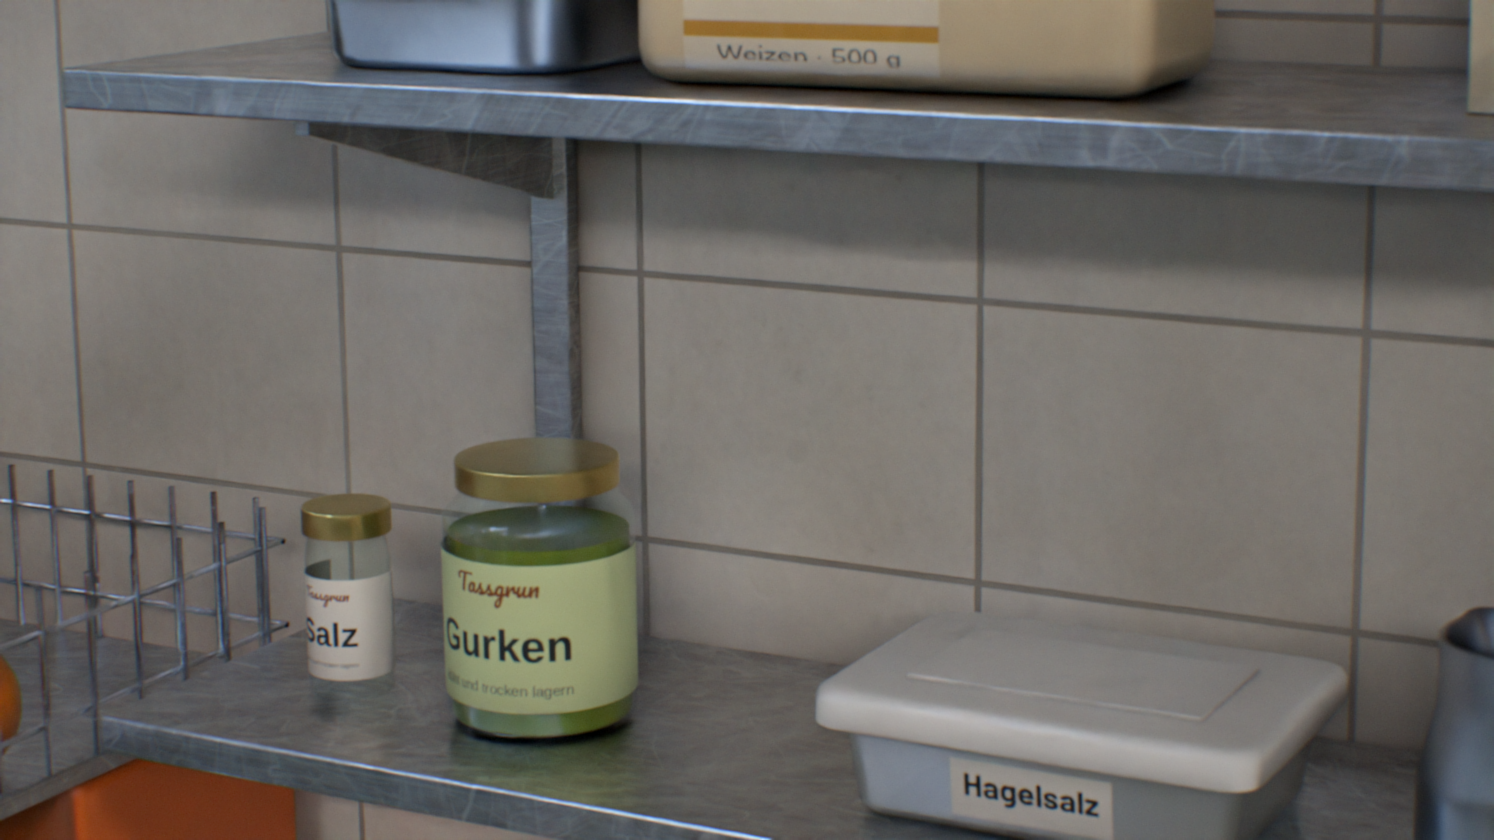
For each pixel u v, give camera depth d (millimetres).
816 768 1374
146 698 1489
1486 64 1137
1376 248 1367
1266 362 1404
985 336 1473
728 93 1249
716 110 1224
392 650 1491
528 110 1269
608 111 1250
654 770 1373
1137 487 1449
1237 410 1416
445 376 1639
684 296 1554
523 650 1401
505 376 1620
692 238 1544
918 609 1522
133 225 1727
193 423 1735
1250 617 1433
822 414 1527
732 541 1569
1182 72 1242
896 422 1507
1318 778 1352
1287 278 1390
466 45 1338
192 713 1465
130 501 1693
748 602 1572
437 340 1637
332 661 1475
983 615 1401
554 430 1595
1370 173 1095
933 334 1487
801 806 1323
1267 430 1410
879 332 1501
